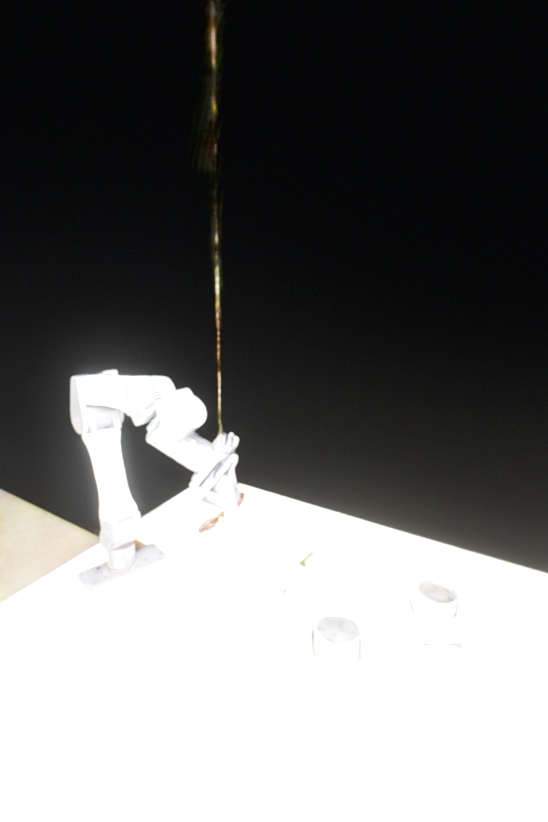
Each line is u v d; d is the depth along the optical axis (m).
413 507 1.701
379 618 0.882
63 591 1.050
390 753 0.696
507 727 0.753
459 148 1.325
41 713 0.765
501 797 0.649
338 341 1.683
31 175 2.302
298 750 0.718
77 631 0.940
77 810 0.626
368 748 0.696
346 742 0.697
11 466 3.178
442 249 1.423
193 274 1.939
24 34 2.081
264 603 1.031
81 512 2.863
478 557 1.194
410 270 1.489
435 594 0.910
